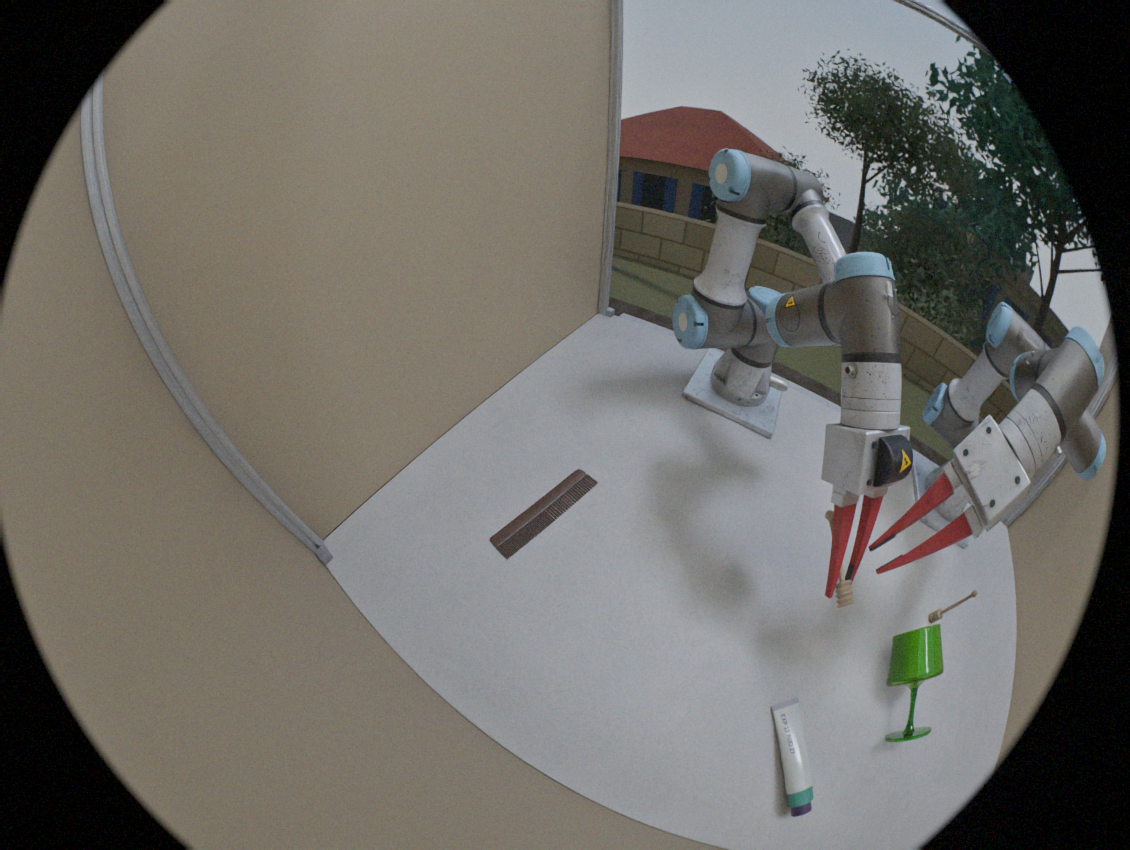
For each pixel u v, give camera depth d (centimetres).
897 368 19.3
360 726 11.3
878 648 26.7
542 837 9.5
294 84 15.1
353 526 44.5
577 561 42.1
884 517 41.8
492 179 41.4
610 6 33.9
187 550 9.4
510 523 45.7
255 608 12.5
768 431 55.7
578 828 12.5
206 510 14.6
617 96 48.8
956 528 14.6
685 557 41.8
